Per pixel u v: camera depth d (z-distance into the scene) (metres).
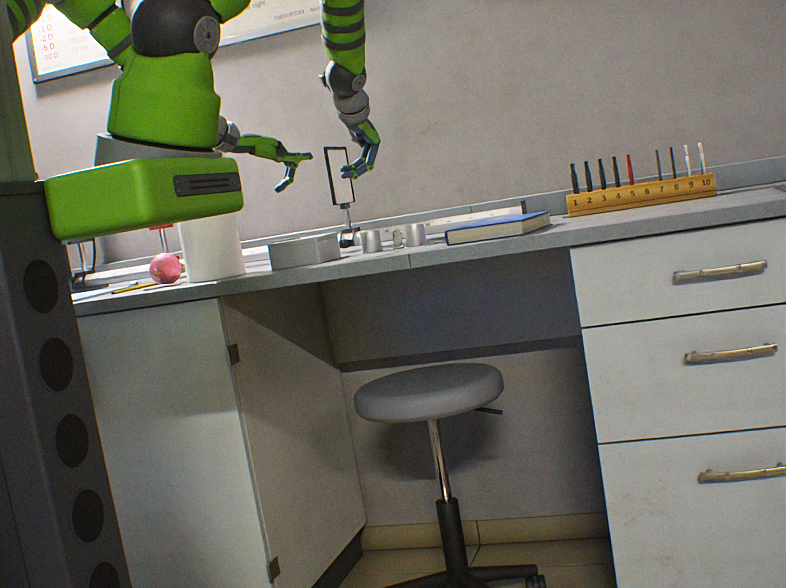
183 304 1.984
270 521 2.049
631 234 1.688
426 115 2.427
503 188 2.395
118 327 2.037
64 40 2.690
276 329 2.213
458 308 2.410
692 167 2.259
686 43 2.225
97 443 1.179
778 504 1.693
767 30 2.169
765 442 1.686
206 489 2.028
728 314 1.676
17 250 1.084
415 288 2.436
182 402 2.016
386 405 1.930
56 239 1.156
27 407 1.072
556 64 2.318
